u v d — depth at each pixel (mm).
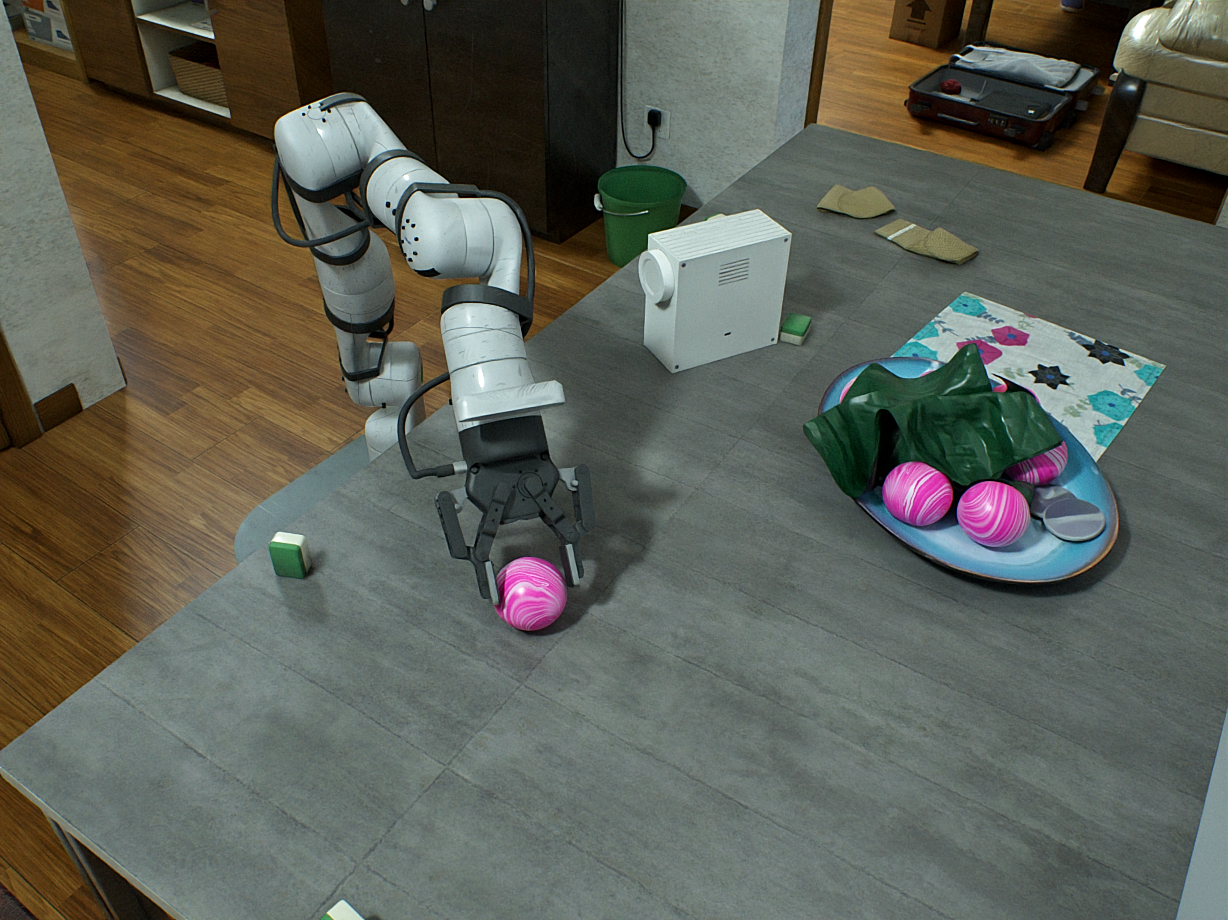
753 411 1207
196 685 900
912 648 939
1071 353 1304
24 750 846
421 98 2975
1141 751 856
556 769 840
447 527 905
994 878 770
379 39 2948
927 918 747
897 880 769
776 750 856
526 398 870
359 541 1038
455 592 987
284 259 2972
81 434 2356
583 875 771
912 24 4404
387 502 1082
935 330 1340
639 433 1173
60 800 812
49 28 4050
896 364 1234
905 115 3835
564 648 936
